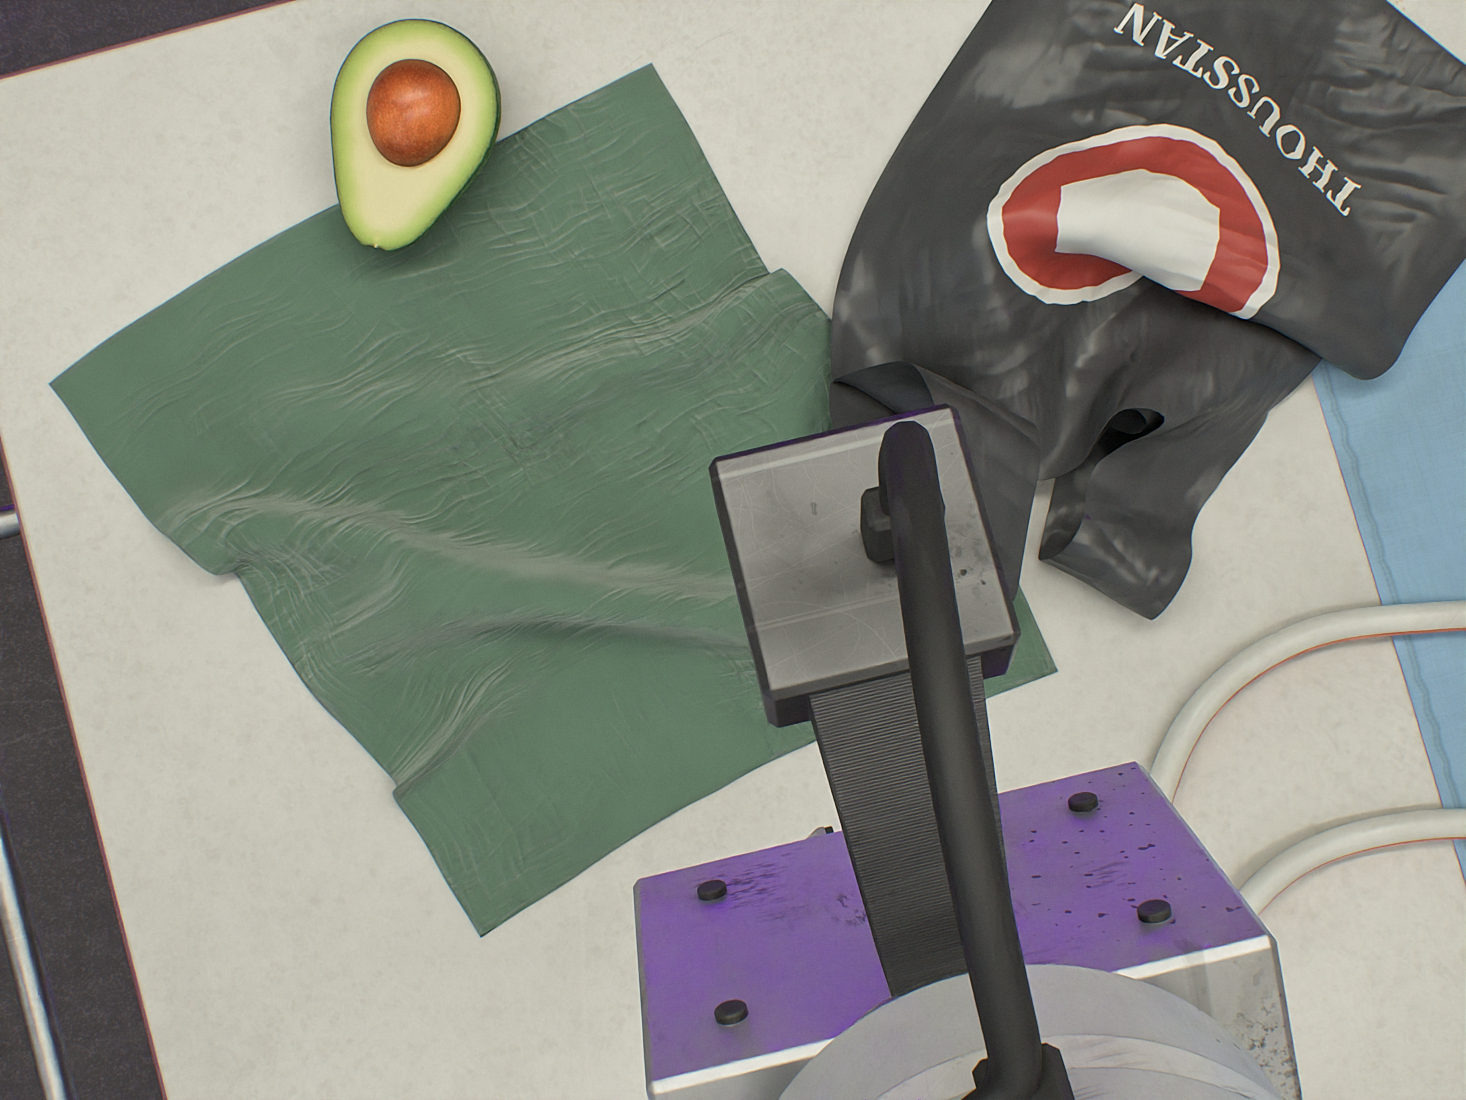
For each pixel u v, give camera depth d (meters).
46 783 1.495
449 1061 0.929
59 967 1.485
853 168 0.958
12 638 1.502
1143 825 0.394
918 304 0.931
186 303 0.952
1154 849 0.383
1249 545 0.945
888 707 0.319
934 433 0.325
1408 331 0.937
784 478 0.324
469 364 0.947
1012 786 0.938
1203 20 0.946
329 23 0.963
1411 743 0.939
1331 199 0.942
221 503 0.934
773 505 0.323
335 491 0.944
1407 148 0.951
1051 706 0.940
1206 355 0.909
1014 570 0.901
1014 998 0.249
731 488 0.325
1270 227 0.912
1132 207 0.897
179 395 0.950
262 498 0.939
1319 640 0.929
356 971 0.932
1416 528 0.945
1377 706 0.940
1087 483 0.946
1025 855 0.393
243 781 0.938
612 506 0.946
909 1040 0.300
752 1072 0.341
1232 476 0.948
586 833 0.935
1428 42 0.959
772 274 0.938
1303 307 0.908
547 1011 0.930
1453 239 0.946
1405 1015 0.930
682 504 0.945
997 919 0.245
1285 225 0.917
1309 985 0.931
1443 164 0.948
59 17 1.535
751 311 0.935
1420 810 0.937
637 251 0.954
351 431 0.936
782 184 0.957
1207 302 0.916
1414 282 0.941
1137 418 0.926
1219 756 0.939
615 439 0.948
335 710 0.936
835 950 0.373
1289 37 0.952
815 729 0.327
